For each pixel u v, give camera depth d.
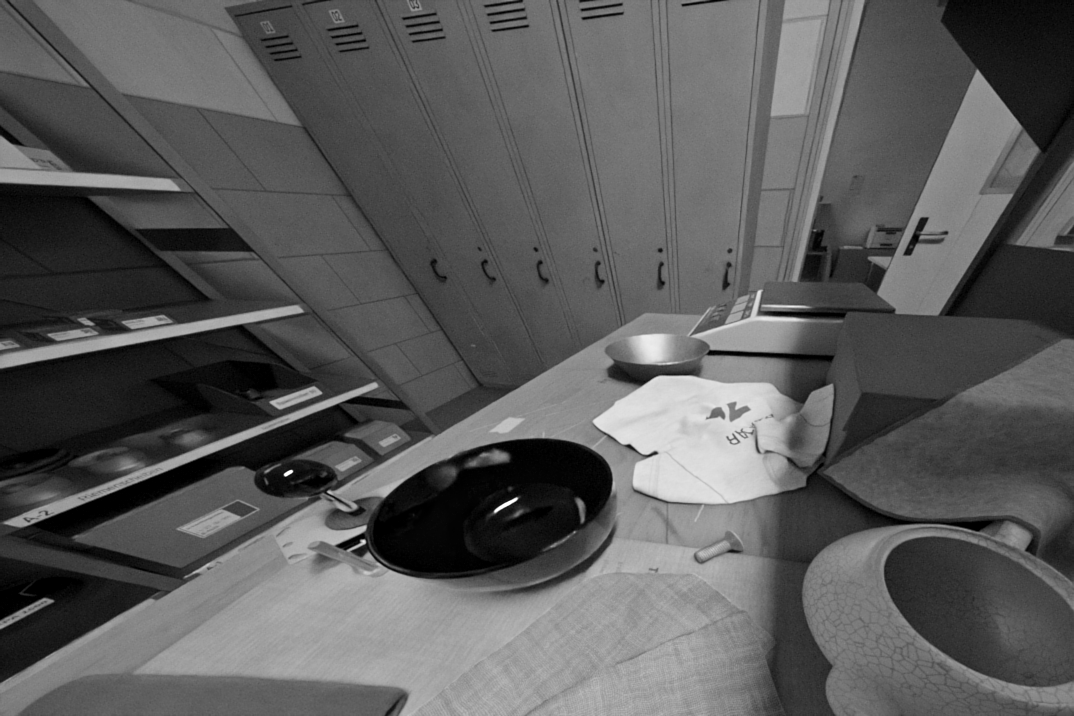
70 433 0.995
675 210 1.243
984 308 0.603
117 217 0.973
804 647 0.191
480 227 1.442
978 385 0.239
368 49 1.062
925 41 3.073
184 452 0.915
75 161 0.920
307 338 1.451
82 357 0.989
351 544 0.235
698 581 0.207
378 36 1.034
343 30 1.039
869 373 0.266
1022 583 0.179
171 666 0.186
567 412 0.440
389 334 1.754
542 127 1.127
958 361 0.286
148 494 0.952
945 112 3.382
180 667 0.186
